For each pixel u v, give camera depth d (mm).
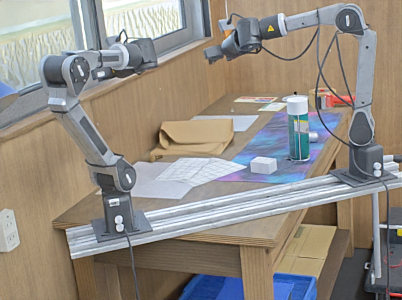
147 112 2132
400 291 2249
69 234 1474
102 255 1659
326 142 2033
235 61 2795
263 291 1497
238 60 2788
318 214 2885
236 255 1507
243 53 1747
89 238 1435
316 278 2374
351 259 2776
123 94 1974
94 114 1817
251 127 2284
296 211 1805
